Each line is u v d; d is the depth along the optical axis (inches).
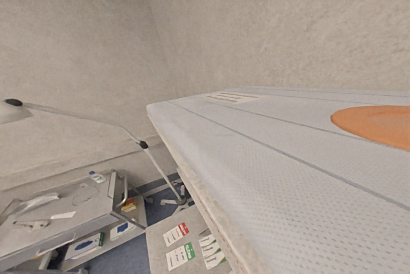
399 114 3.64
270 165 2.43
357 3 6.28
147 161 49.77
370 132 2.87
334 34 7.35
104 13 24.52
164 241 21.99
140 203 51.44
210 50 17.03
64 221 28.41
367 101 4.91
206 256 18.05
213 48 16.36
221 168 2.56
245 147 3.06
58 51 24.74
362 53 6.84
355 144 2.70
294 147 2.84
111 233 40.93
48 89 27.09
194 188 3.60
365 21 6.32
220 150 3.06
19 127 28.51
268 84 12.24
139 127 40.51
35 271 30.19
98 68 28.57
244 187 2.09
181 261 19.35
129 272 40.51
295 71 9.85
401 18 5.55
